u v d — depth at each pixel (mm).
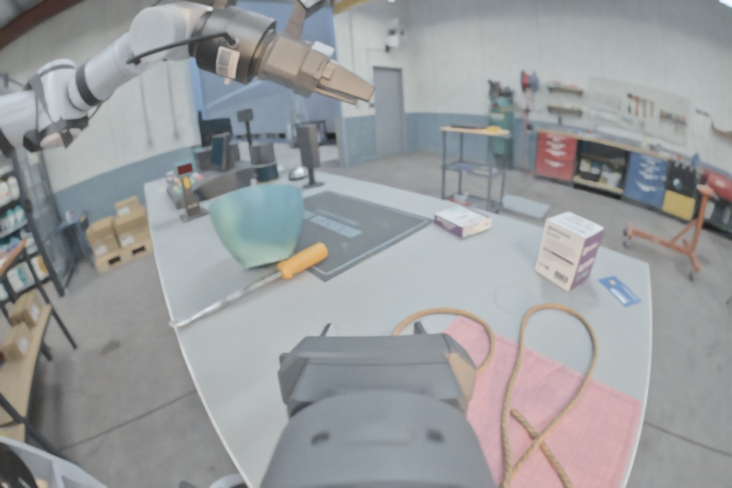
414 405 85
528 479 164
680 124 2291
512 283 436
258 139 13780
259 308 430
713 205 1947
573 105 3658
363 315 404
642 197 2874
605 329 302
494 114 4540
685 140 2304
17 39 1073
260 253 461
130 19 2255
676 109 2259
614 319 313
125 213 2819
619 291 363
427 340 162
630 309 320
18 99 169
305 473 59
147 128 3031
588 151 3867
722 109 1458
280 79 286
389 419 77
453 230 612
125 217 2735
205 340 363
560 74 3734
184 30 221
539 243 546
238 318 408
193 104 3535
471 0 4253
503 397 253
